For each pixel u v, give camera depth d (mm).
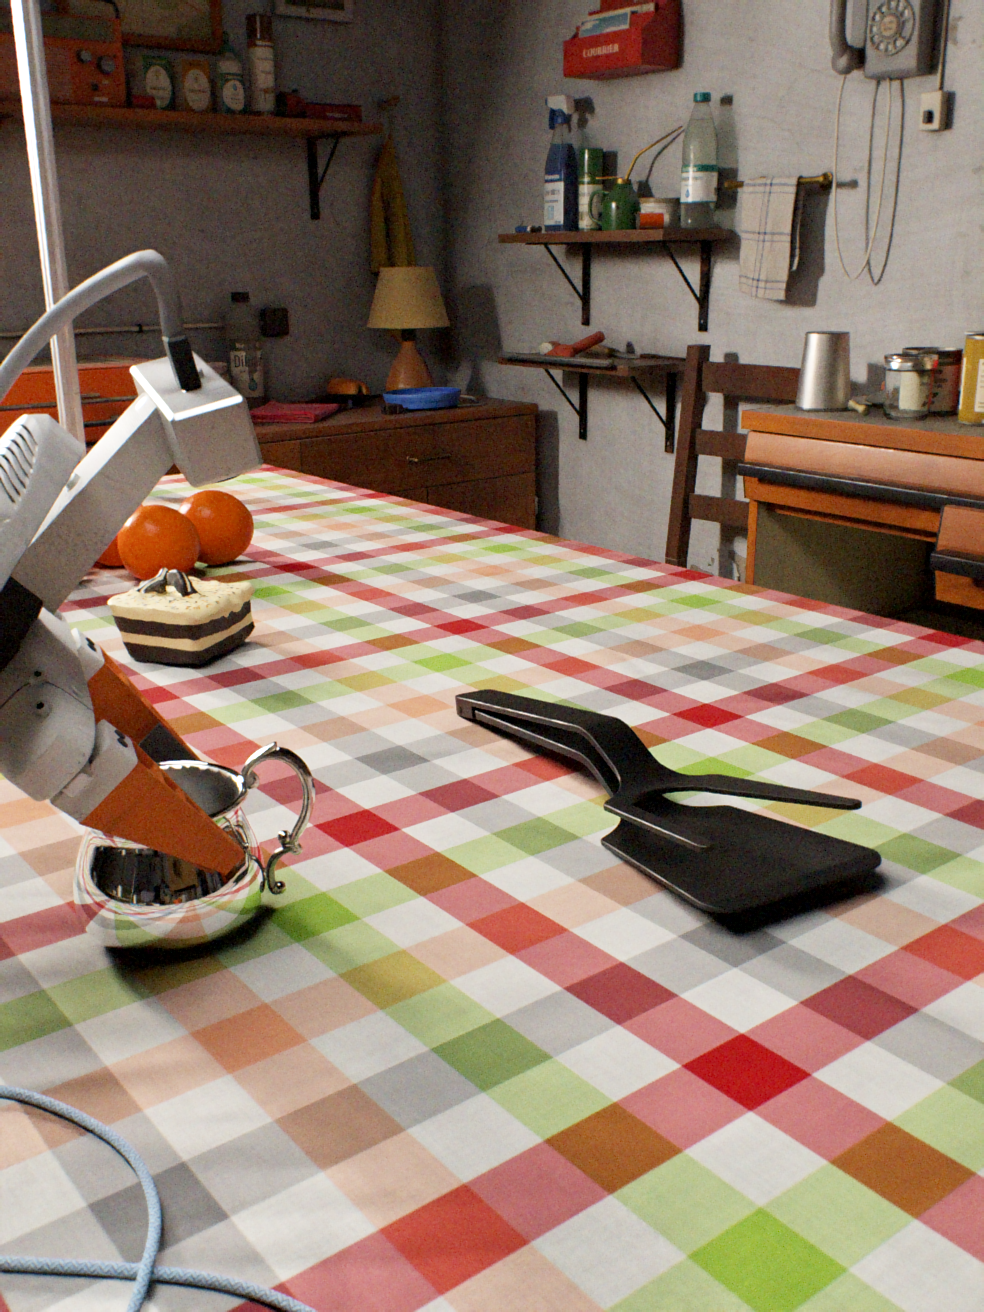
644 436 2850
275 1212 359
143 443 433
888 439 1742
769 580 2032
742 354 2585
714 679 798
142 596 840
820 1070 418
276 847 580
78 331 2744
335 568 1090
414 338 3061
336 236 3083
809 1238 347
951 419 1808
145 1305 328
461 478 2918
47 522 436
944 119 2139
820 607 955
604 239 2548
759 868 530
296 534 1224
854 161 2300
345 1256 343
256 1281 335
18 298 2666
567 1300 328
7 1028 446
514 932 505
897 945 492
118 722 518
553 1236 349
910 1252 342
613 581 1037
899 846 573
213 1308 327
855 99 2274
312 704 763
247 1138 389
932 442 1690
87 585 1044
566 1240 348
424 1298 329
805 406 1920
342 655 855
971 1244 345
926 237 2219
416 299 2968
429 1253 344
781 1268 337
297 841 512
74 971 481
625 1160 378
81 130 2664
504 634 897
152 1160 380
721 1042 434
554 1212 358
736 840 563
